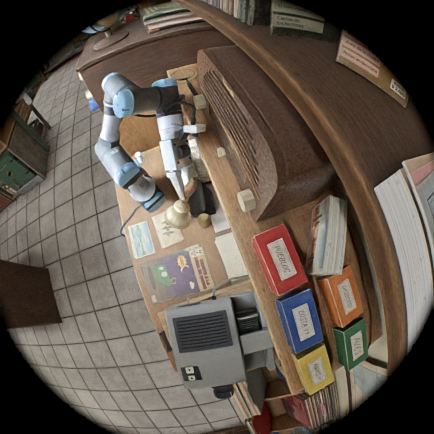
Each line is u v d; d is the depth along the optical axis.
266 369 1.002
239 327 0.553
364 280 0.421
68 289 1.622
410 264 0.087
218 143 0.508
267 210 0.372
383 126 0.128
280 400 0.931
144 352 1.502
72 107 2.213
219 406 1.358
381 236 0.107
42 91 2.494
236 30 0.163
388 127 0.128
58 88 2.425
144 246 0.892
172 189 0.958
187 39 0.547
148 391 1.393
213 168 0.491
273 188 0.286
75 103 2.232
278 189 0.279
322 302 0.413
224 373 0.486
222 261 0.879
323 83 0.137
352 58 0.134
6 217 1.814
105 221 1.784
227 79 0.281
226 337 0.513
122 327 1.555
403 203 0.087
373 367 0.370
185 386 0.476
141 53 0.542
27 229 1.769
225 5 0.171
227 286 0.854
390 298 0.103
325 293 0.397
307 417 0.634
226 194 0.475
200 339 0.515
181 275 0.860
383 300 0.112
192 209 0.895
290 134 0.253
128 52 0.512
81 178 1.900
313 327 0.345
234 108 0.311
